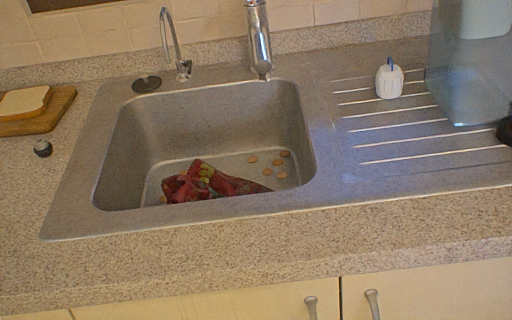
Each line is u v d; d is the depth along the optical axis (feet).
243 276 2.092
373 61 3.318
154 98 3.369
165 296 2.151
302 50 3.591
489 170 2.324
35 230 2.415
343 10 3.490
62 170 2.790
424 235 2.075
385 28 3.515
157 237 2.269
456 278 2.371
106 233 2.319
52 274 2.169
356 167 2.496
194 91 3.350
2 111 3.246
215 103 3.406
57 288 2.102
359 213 2.226
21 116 3.198
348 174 2.448
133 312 2.422
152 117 3.449
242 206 2.345
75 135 3.073
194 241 2.218
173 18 3.480
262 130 3.538
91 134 3.036
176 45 3.307
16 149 3.031
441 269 2.325
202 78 3.438
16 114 3.189
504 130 2.481
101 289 2.103
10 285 2.149
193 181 3.128
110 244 2.271
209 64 3.625
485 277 2.376
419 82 3.068
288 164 3.456
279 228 2.215
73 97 3.441
